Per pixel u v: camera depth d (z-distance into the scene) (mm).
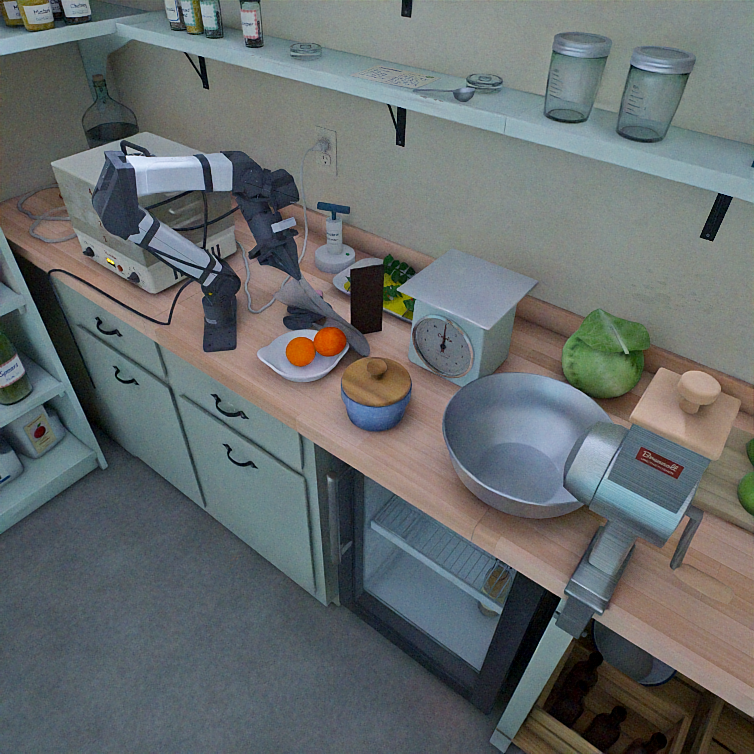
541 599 1038
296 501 1347
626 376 1066
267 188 1128
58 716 1485
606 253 1155
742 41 845
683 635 800
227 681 1563
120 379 1597
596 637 1503
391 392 1031
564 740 1305
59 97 1760
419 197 1368
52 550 1844
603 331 1087
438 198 1336
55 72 1720
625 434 808
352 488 1221
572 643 1403
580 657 1421
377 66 1188
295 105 1453
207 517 1952
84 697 1521
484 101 1029
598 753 1230
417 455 1035
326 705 1524
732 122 907
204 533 1906
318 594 1632
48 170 1828
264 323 1316
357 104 1336
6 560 1813
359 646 1642
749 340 1070
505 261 1314
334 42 1284
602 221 1125
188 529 1915
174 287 1418
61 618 1679
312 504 1332
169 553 1847
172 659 1602
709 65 886
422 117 1249
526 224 1232
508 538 912
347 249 1507
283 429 1192
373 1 1175
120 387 1706
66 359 2022
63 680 1552
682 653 781
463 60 1125
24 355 1901
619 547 808
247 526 1659
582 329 1113
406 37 1173
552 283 1269
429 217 1381
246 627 1675
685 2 863
